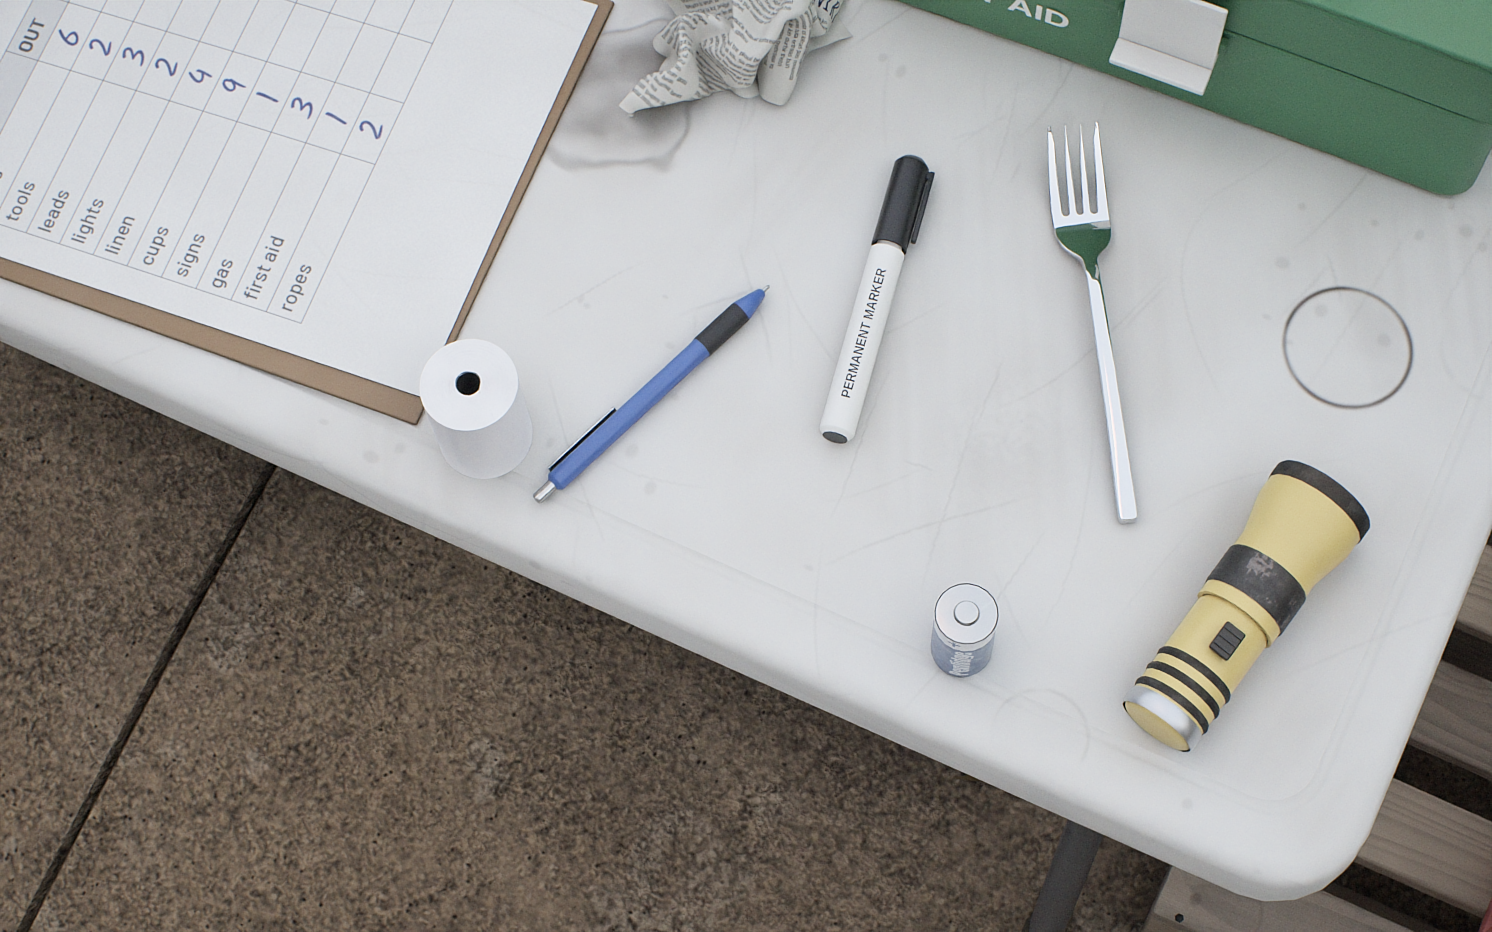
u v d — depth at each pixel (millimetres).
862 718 1134
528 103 1198
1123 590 1126
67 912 1848
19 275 1180
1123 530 1134
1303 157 1186
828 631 1123
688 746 1875
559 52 1206
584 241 1181
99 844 1862
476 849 1856
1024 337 1162
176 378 1166
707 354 1156
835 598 1128
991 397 1154
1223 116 1193
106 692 1896
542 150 1192
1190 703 1075
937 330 1164
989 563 1131
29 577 1924
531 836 1858
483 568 1919
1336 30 1086
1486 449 1142
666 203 1185
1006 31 1196
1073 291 1168
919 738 1122
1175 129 1192
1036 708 1113
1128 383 1155
